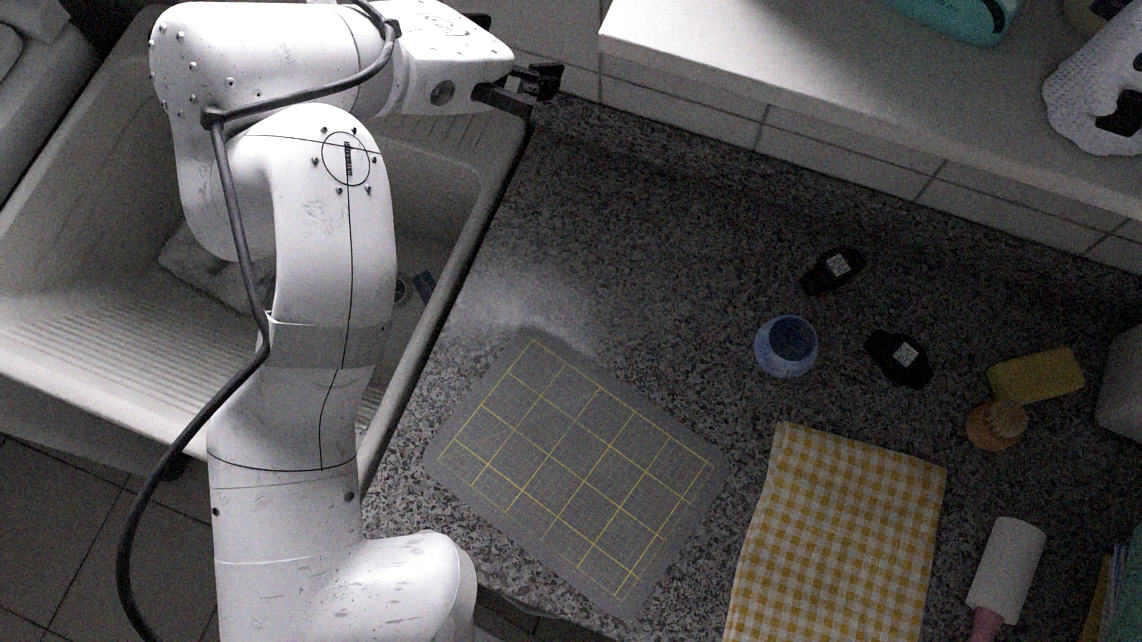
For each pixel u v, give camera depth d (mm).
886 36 517
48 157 1066
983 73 506
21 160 1086
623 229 1011
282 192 408
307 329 414
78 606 1700
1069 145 487
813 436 900
